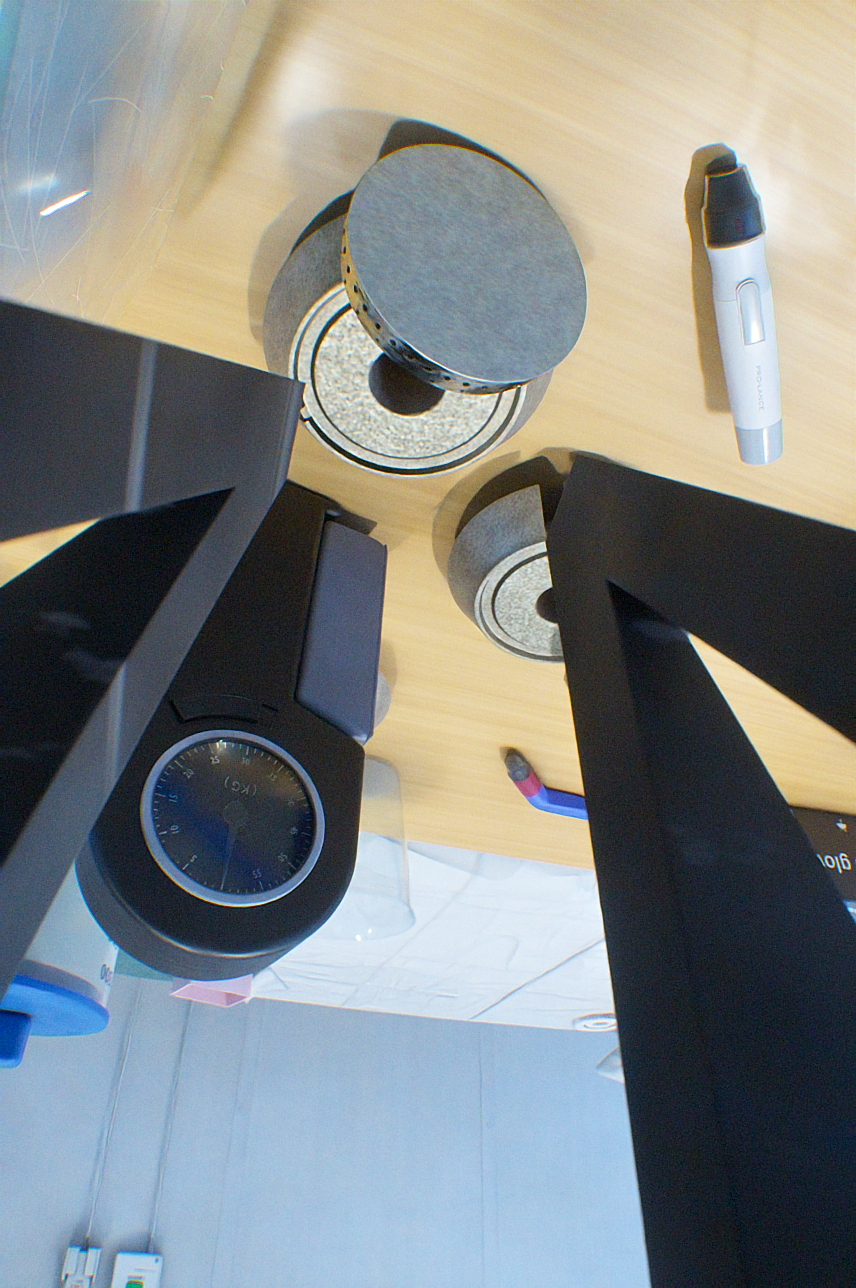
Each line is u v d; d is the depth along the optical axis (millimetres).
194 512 58
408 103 198
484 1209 1585
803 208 217
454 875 826
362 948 1012
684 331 250
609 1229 1644
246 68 191
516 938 980
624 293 241
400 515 314
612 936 52
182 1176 1430
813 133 201
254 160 210
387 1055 1733
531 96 197
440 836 537
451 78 194
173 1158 1445
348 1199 1511
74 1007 286
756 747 448
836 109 196
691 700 58
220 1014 1657
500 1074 1795
